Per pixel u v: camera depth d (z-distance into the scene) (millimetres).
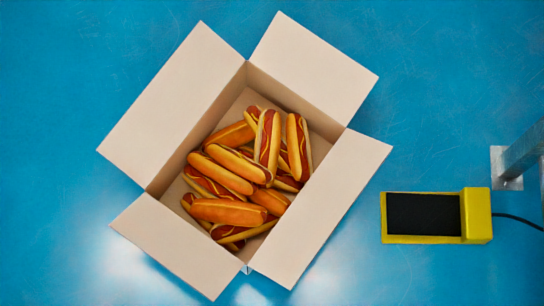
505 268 1660
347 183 1490
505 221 1683
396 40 1773
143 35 1760
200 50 1560
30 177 1678
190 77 1553
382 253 1660
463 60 1766
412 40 1774
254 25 1772
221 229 1582
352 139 1541
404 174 1702
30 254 1641
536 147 1477
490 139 1725
